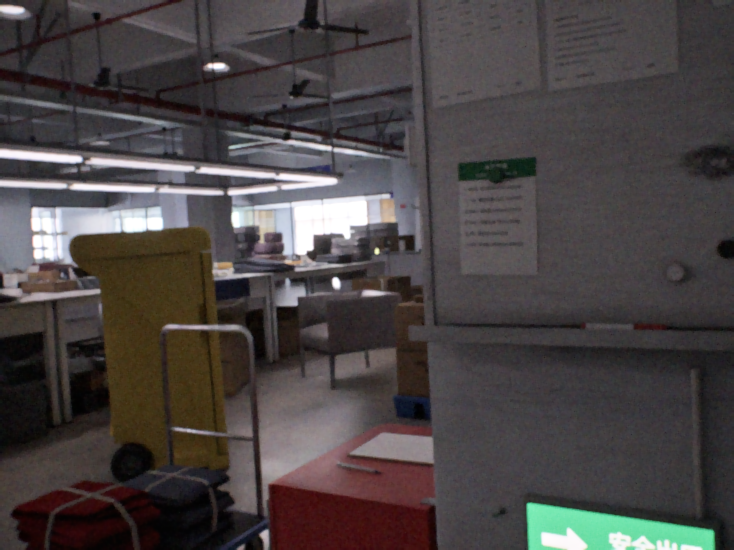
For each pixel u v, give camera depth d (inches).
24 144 197.49
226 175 570.62
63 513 82.54
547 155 47.67
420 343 175.68
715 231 42.75
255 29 370.80
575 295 47.34
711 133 42.50
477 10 49.45
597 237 46.34
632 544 47.01
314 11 237.83
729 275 42.52
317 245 767.07
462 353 53.49
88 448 166.41
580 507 48.70
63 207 893.72
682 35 42.95
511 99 48.68
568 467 49.89
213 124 544.51
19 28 387.40
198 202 563.63
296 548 66.09
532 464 51.24
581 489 49.52
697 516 45.10
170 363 142.11
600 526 48.02
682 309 43.99
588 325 45.63
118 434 139.54
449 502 54.91
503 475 52.45
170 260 140.86
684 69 43.02
